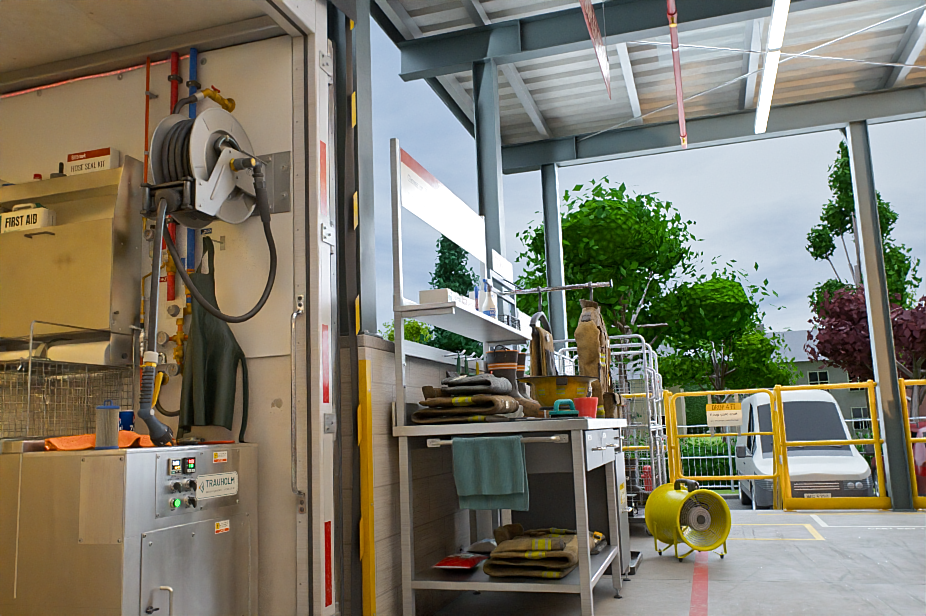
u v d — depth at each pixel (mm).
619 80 7034
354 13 3208
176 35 3087
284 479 2778
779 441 7061
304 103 2933
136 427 2997
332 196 3049
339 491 2909
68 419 3099
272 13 2812
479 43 5681
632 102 7078
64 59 3253
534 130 8231
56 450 2300
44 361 2422
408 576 3051
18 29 3005
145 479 2214
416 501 3409
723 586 3855
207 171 2623
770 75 5293
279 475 2786
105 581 2116
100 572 2124
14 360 2387
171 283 2973
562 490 3862
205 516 2459
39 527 2205
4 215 3144
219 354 2797
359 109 3217
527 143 7970
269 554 2759
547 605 3592
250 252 2928
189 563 2362
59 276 2986
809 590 3694
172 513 2308
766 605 3431
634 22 5347
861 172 7017
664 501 4783
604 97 7385
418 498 3435
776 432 6891
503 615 3432
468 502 2961
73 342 3126
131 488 2158
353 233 3090
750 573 4153
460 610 3558
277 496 2778
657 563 4551
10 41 3092
